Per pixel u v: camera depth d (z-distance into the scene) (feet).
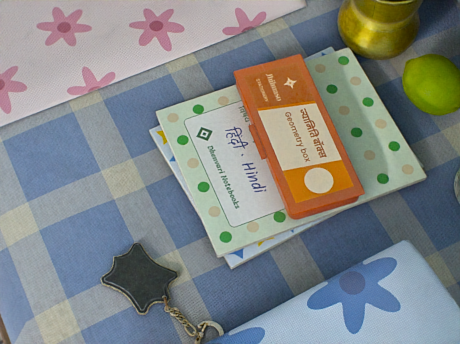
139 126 2.556
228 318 2.248
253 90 2.497
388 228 2.390
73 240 2.368
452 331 1.880
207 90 2.630
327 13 2.795
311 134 2.420
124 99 2.608
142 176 2.487
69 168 2.480
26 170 2.482
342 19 2.668
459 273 2.332
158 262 2.330
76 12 2.756
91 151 2.509
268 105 2.470
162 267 2.307
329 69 2.627
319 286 1.931
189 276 2.306
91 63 2.641
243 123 2.519
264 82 2.513
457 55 2.736
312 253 2.345
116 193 2.455
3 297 2.403
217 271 2.316
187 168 2.436
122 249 2.354
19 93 2.579
